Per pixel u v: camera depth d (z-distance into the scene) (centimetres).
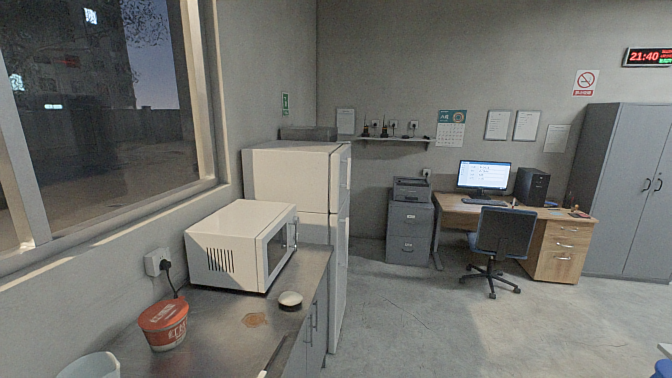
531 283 293.2
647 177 272.2
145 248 109.6
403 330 227.0
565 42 292.5
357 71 335.2
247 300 119.0
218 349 94.7
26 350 74.0
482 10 297.8
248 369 87.6
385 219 377.5
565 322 239.2
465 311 250.1
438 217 333.5
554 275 289.7
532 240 301.5
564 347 213.5
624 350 211.9
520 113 315.9
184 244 131.4
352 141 357.9
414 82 327.4
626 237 289.5
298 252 159.7
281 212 144.3
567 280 288.7
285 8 233.5
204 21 145.9
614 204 283.4
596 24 284.1
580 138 310.5
